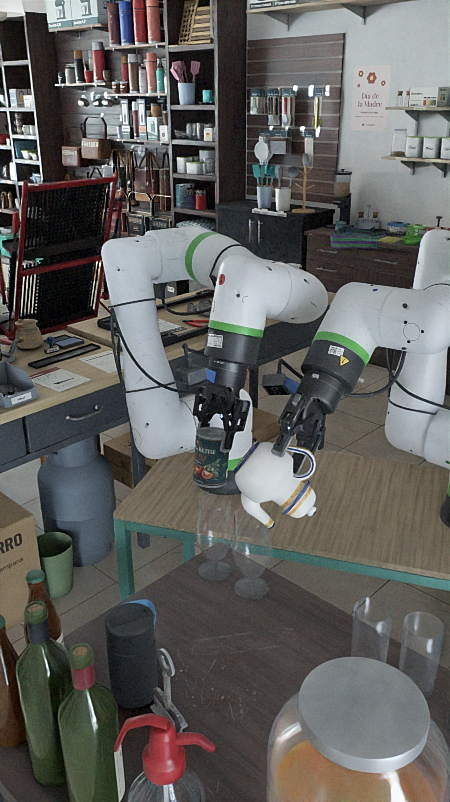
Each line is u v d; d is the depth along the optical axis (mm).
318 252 5042
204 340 2879
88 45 6702
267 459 1133
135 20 5854
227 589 1424
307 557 1548
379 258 4706
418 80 4595
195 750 1074
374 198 5080
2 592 2503
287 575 2854
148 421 1594
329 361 1164
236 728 1111
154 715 777
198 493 1753
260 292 1250
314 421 1189
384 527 1609
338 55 4919
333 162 5207
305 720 613
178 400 1637
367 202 5130
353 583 2804
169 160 5965
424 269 1533
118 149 6850
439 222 4536
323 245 4993
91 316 5943
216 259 1515
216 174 5640
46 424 2464
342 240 4838
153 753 777
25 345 2812
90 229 5404
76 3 6262
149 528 1659
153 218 6387
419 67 4565
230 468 1727
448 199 4695
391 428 1649
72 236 5311
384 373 4909
